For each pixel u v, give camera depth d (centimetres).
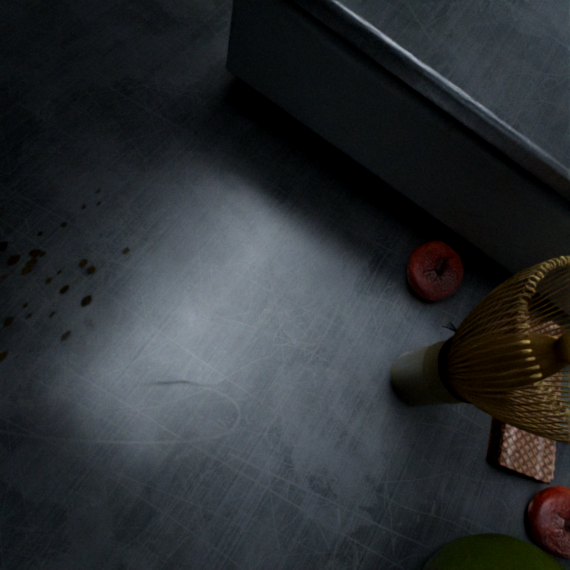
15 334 18.4
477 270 25.5
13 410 17.5
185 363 19.8
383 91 19.5
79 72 23.2
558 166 17.4
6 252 19.4
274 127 25.2
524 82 18.4
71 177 21.2
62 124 22.0
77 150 21.8
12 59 22.5
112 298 19.9
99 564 16.6
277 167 24.4
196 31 26.0
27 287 19.2
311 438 20.1
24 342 18.4
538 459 21.5
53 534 16.6
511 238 22.3
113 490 17.5
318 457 19.9
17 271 19.3
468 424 22.2
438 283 23.0
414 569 19.4
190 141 23.5
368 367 21.9
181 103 24.2
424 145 20.6
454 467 21.3
